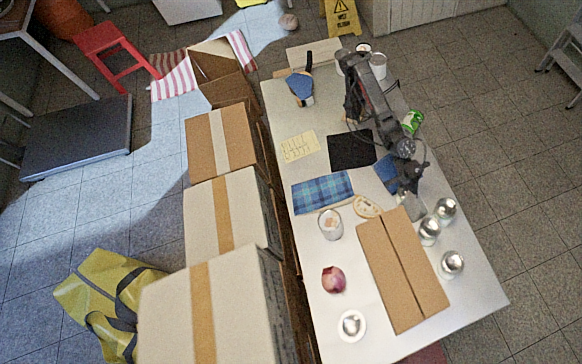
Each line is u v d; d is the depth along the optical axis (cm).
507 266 190.6
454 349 168.0
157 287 85.4
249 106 200.1
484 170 224.4
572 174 224.1
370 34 297.5
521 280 186.6
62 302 150.0
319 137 138.8
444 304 93.8
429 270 98.8
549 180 221.3
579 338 171.8
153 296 84.4
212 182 122.4
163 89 256.0
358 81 106.8
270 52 282.3
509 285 185.1
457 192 215.1
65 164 209.3
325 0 266.8
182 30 295.3
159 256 189.7
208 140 138.2
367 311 103.8
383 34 295.8
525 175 223.0
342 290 103.3
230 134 139.9
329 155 133.3
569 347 169.5
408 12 286.4
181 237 195.8
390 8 275.3
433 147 233.5
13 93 236.2
